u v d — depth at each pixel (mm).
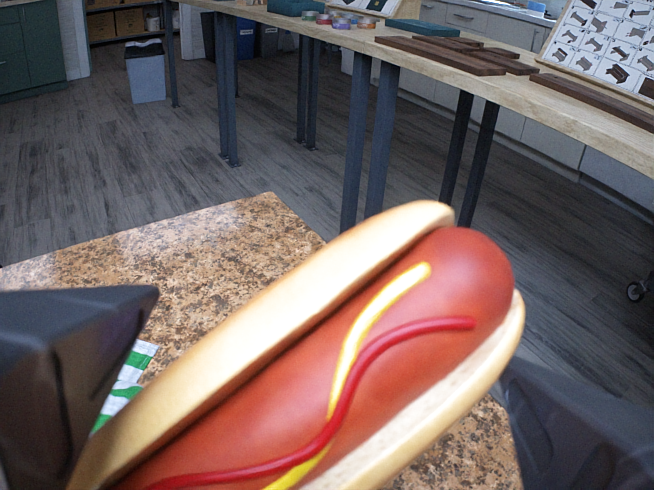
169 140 2644
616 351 1364
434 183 2334
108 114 3045
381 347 74
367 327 76
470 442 330
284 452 74
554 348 1382
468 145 2834
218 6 1878
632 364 1310
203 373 76
